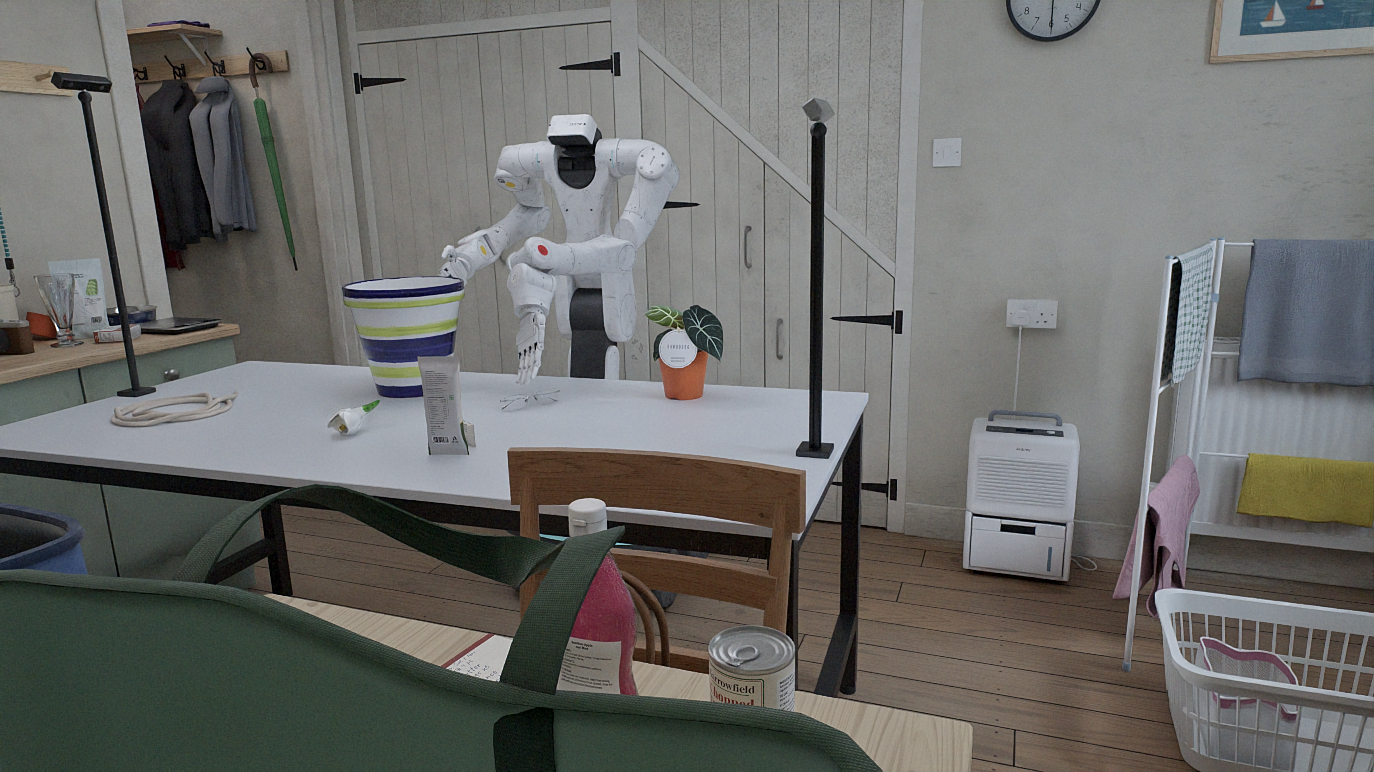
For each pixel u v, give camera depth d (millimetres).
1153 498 2208
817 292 1518
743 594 1154
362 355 3688
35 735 419
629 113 3114
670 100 3054
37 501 2123
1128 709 2074
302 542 3158
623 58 3075
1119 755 1913
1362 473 2437
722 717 262
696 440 1689
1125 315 2699
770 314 3103
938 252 2851
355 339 3666
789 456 1580
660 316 1968
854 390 3058
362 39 3429
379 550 3073
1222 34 2446
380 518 431
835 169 2910
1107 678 2201
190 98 3704
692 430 1756
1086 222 2679
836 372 3066
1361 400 2450
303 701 345
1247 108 2469
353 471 1556
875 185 2877
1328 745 1722
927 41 2720
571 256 2173
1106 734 1984
